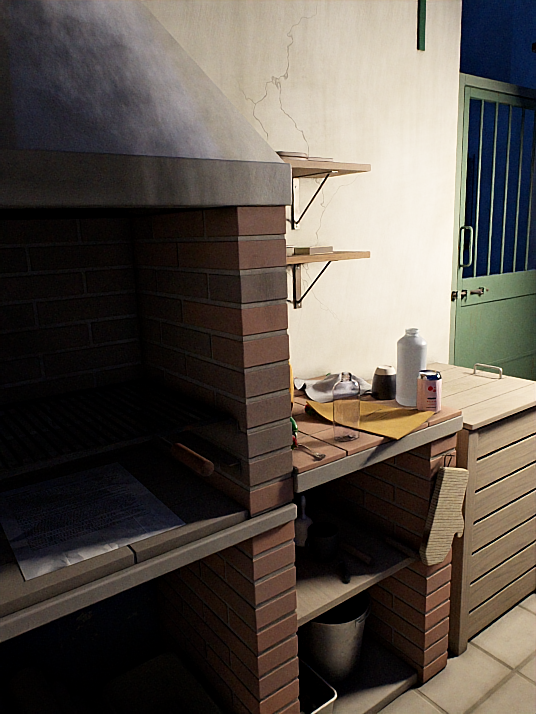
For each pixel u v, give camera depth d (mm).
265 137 1701
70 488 1298
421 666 1689
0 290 1267
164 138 946
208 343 1201
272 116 1704
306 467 1236
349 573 1526
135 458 1462
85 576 974
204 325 1202
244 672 1318
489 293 2553
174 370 1360
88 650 1620
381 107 1968
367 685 1653
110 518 1152
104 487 1297
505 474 1821
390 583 1737
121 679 1515
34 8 896
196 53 1526
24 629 908
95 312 1407
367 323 2101
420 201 2169
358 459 1332
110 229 1395
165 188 932
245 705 1349
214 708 1411
